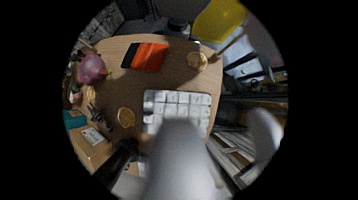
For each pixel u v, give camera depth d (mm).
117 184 64
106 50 119
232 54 1095
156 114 110
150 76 130
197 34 878
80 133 59
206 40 1013
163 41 132
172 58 133
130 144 93
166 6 104
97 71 79
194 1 77
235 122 1079
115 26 734
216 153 303
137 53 119
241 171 127
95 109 94
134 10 653
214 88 139
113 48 122
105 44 118
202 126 102
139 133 127
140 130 127
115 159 54
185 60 135
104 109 120
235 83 616
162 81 131
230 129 767
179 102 106
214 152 314
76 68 101
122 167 53
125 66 119
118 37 122
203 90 137
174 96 104
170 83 132
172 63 133
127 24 925
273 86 163
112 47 121
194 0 74
